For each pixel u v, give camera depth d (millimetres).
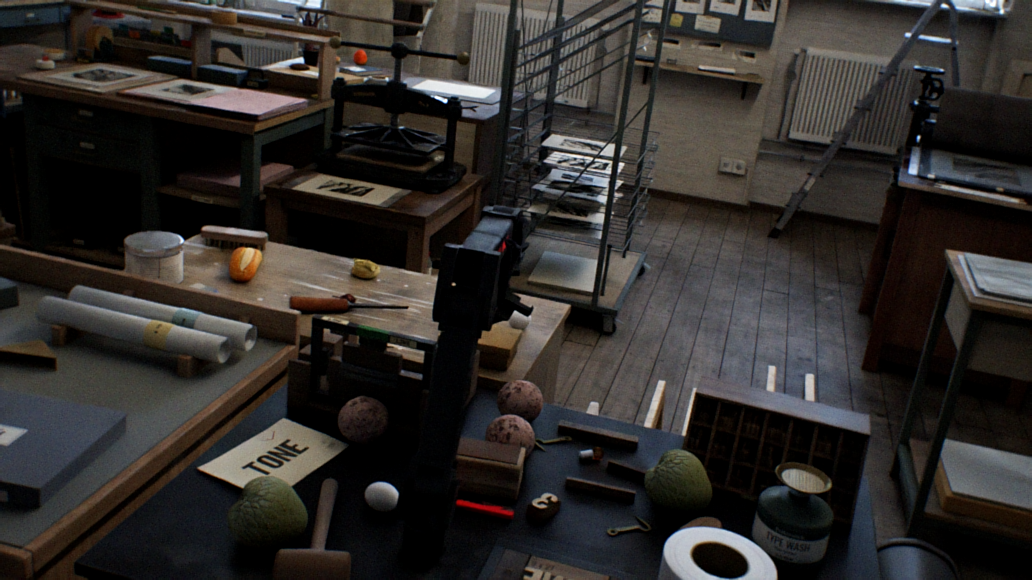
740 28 6544
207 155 4795
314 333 1776
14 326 1995
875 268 5169
